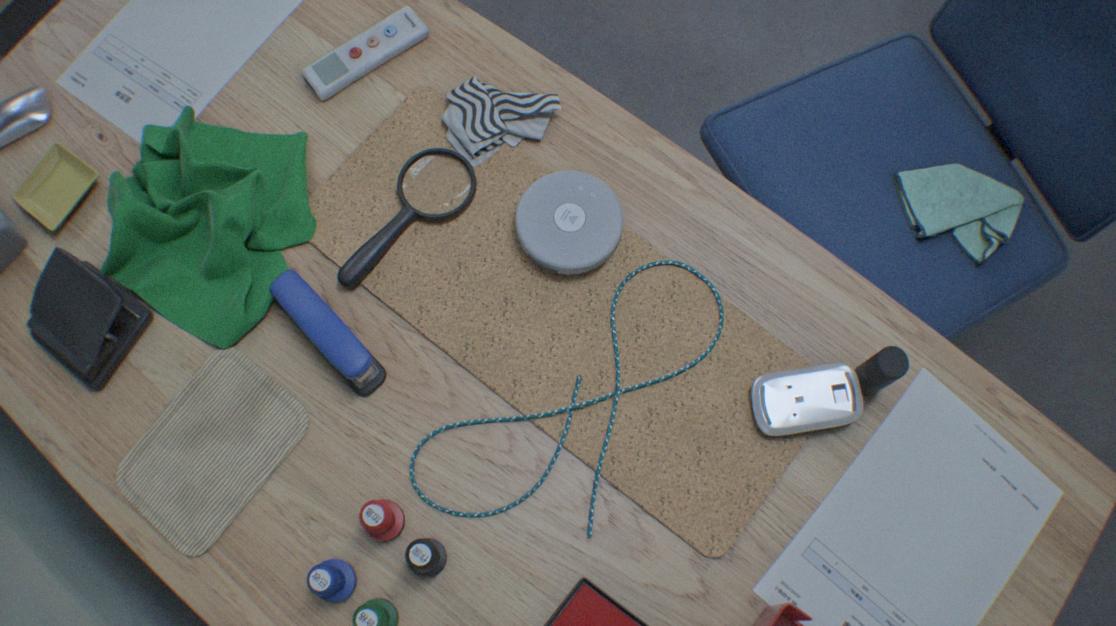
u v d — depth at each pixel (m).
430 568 0.754
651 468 0.837
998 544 0.819
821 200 1.226
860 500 0.833
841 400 0.833
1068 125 1.105
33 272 0.895
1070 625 1.476
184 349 0.871
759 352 0.874
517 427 0.852
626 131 0.952
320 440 0.845
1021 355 1.640
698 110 1.791
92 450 0.836
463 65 0.976
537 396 0.858
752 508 0.826
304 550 0.812
